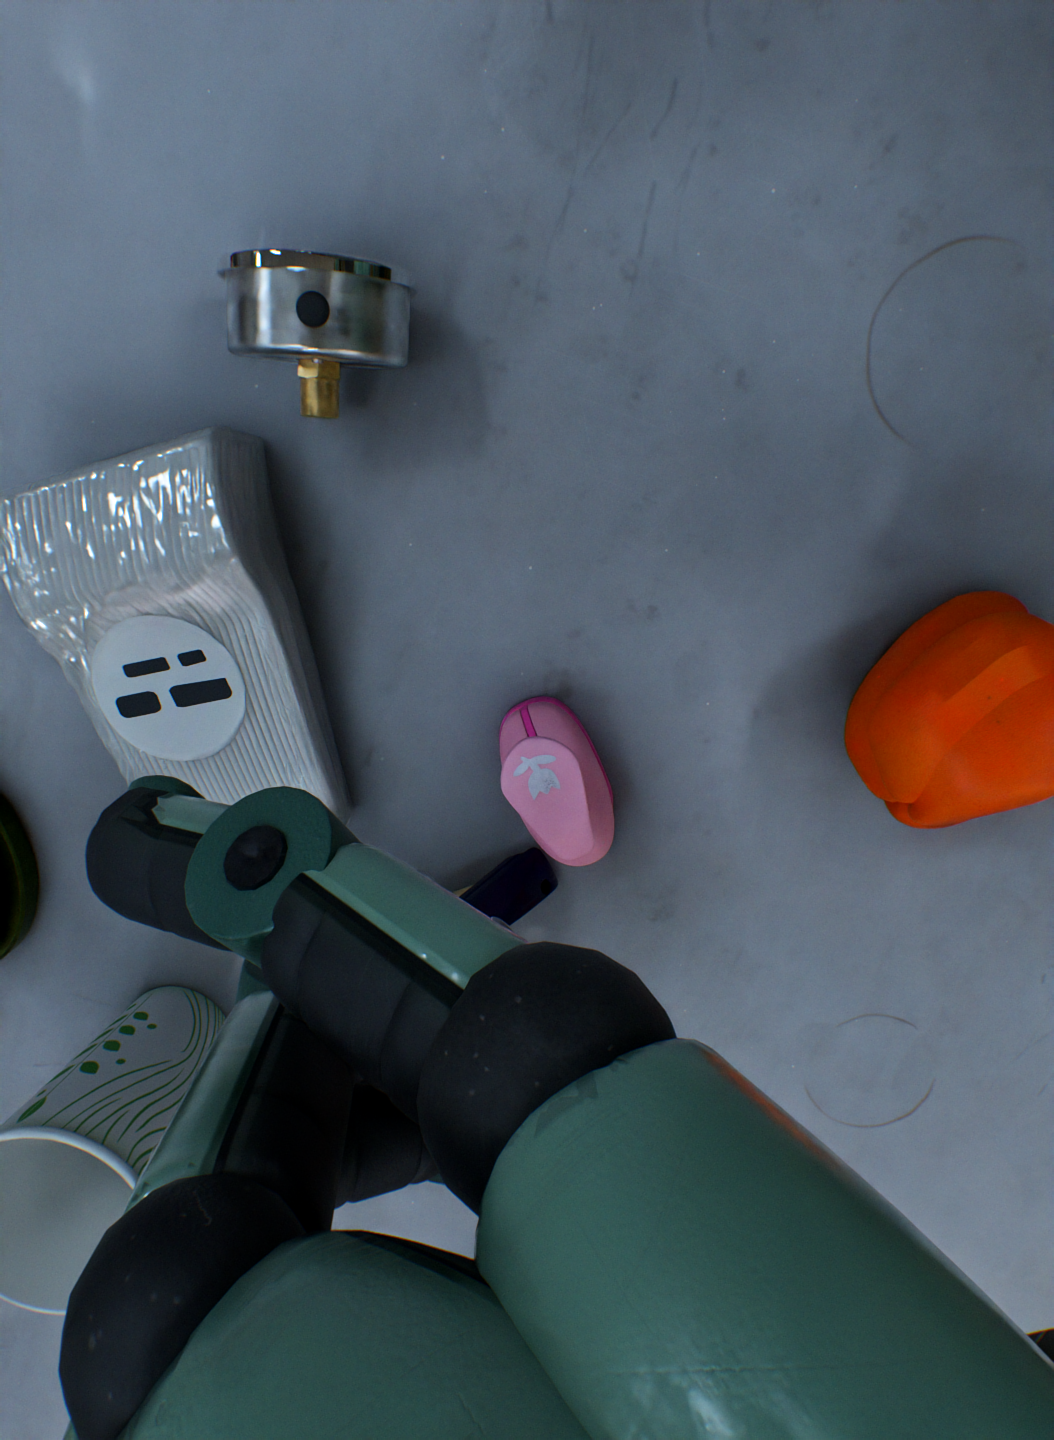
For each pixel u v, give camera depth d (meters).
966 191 0.295
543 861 0.356
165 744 0.322
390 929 0.060
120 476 0.273
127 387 0.323
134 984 0.388
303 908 0.063
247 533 0.296
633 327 0.310
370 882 0.064
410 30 0.290
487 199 0.302
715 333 0.310
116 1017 0.393
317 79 0.295
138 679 0.310
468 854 0.365
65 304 0.317
